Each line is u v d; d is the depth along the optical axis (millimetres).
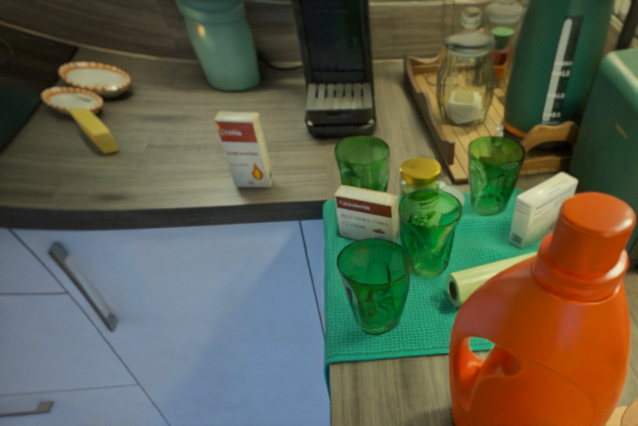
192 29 989
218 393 1198
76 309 943
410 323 609
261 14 1094
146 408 1212
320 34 899
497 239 723
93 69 1037
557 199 680
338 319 610
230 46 997
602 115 694
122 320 977
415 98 1024
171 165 859
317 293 978
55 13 1103
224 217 798
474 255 690
